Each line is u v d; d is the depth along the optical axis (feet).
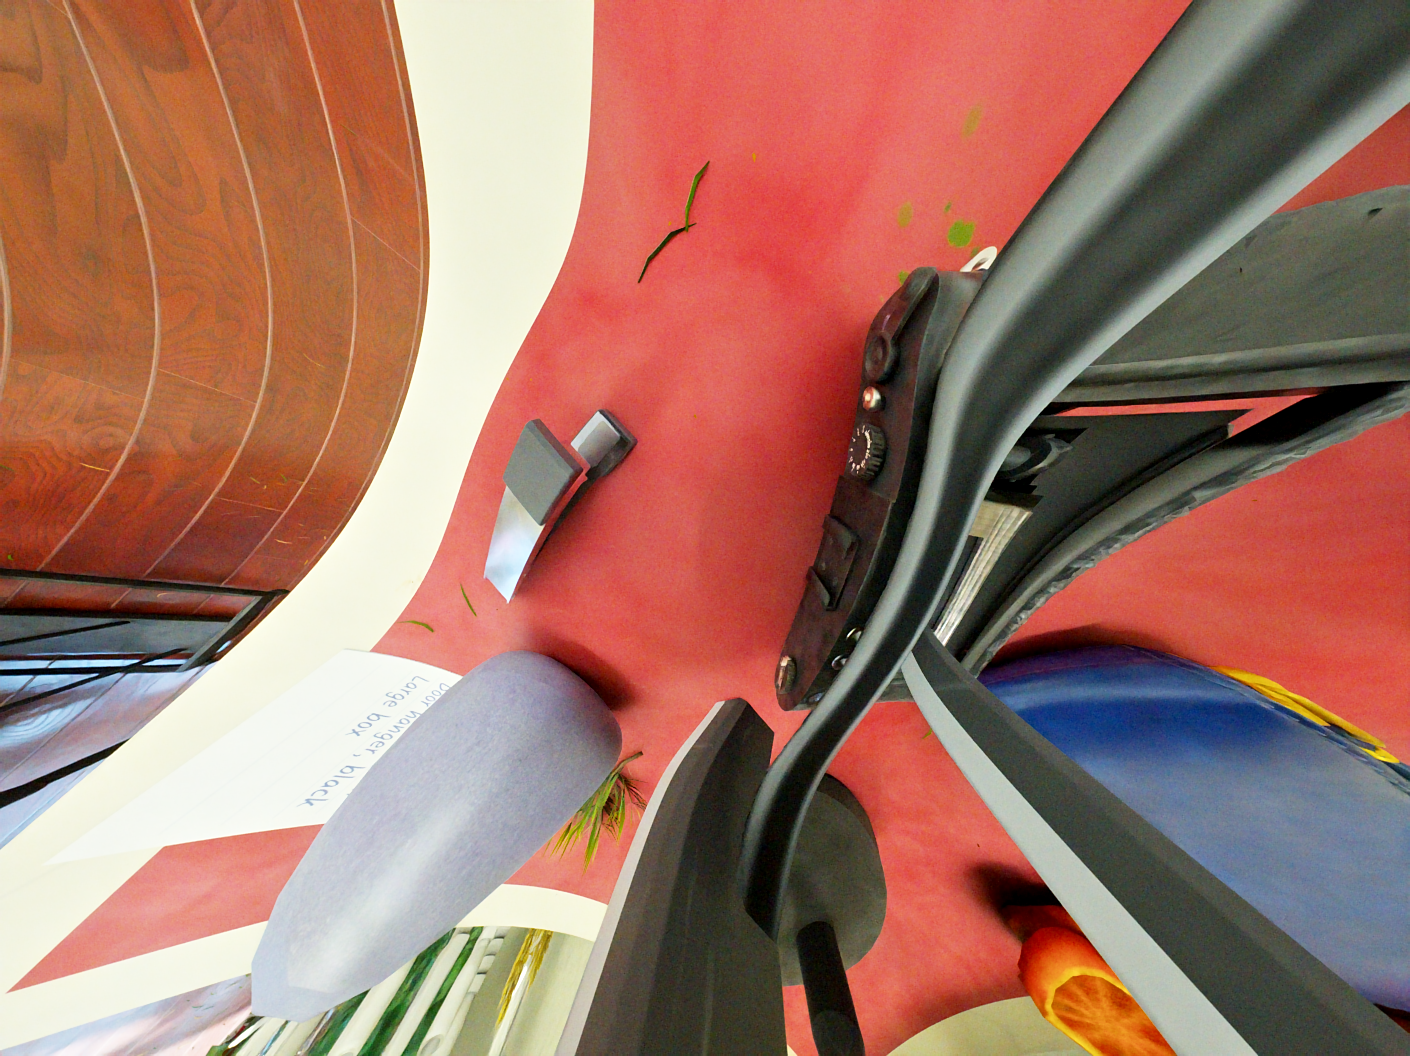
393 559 0.342
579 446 0.273
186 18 1.991
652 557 0.336
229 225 2.192
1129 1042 0.551
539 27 0.210
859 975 0.696
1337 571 0.347
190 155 2.121
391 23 1.910
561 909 0.633
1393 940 0.394
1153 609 0.370
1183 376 0.168
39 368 2.509
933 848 0.577
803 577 0.346
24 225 2.282
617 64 0.210
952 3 0.211
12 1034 0.523
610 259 0.236
